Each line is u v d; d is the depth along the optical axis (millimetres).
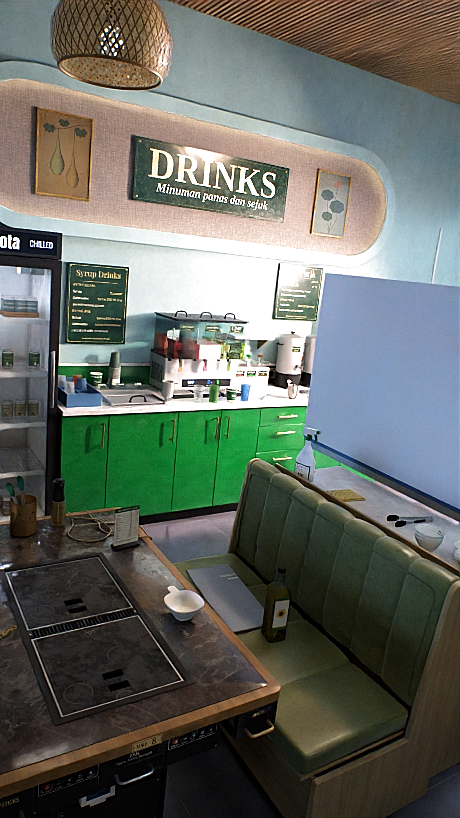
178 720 1416
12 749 1280
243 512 2889
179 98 4062
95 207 3961
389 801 2008
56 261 3312
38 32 3516
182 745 1514
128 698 1467
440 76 4714
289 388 4477
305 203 4811
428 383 2823
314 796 1772
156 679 1551
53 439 3573
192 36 3994
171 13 3883
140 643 1690
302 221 4841
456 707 2175
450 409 2719
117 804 1628
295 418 4492
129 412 3744
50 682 1498
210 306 4612
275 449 4470
